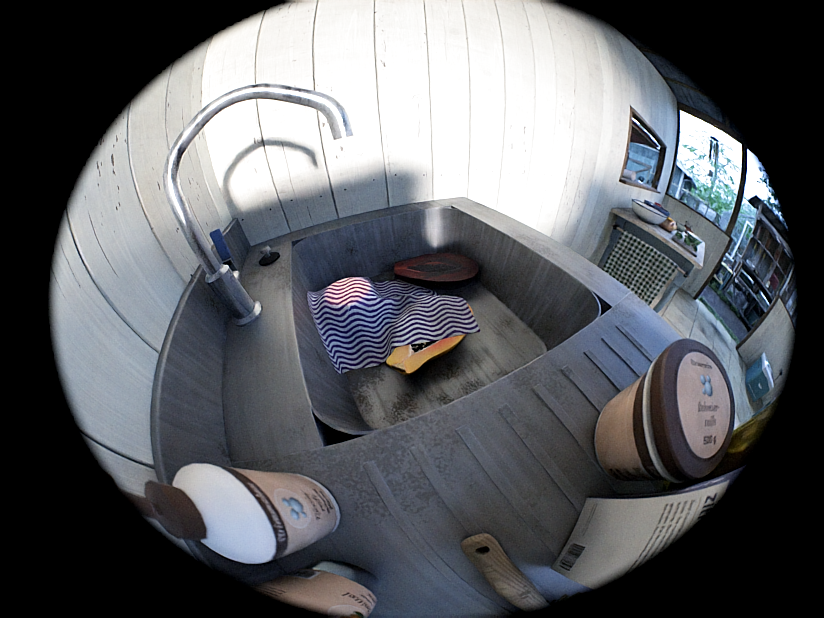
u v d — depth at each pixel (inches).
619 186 34.25
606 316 9.48
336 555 2.45
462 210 19.67
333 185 17.08
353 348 15.51
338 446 5.82
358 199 19.17
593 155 25.00
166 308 5.45
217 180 11.28
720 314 46.36
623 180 31.62
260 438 5.64
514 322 17.69
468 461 5.44
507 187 24.82
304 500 3.08
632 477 2.87
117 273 2.59
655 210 33.68
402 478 5.07
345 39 5.44
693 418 2.03
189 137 3.05
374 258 21.45
